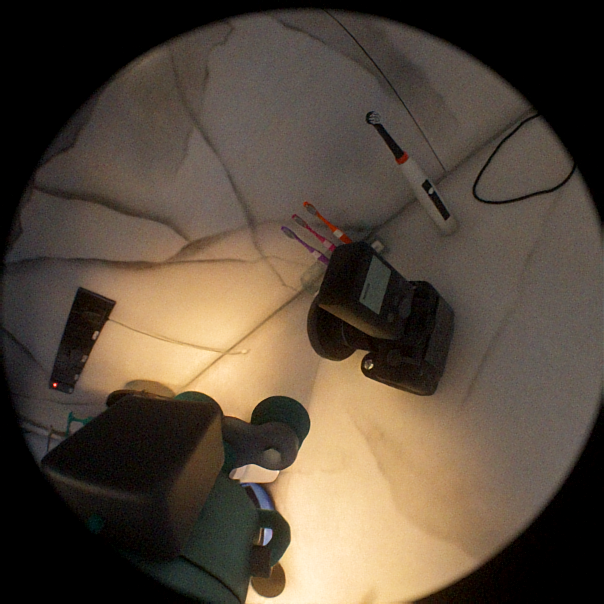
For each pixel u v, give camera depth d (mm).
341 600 305
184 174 408
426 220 464
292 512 427
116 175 388
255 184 440
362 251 223
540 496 218
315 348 404
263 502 445
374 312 234
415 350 290
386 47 306
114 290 567
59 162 347
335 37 293
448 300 382
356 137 402
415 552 280
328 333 406
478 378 314
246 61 305
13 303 537
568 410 234
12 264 459
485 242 370
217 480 76
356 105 365
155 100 321
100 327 639
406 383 287
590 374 228
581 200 282
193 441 59
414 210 493
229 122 361
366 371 325
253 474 444
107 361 772
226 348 801
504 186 376
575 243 279
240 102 343
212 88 324
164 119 342
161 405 71
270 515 84
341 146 410
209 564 54
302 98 350
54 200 391
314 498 410
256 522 79
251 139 385
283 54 304
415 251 457
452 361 346
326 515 383
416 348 291
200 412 69
